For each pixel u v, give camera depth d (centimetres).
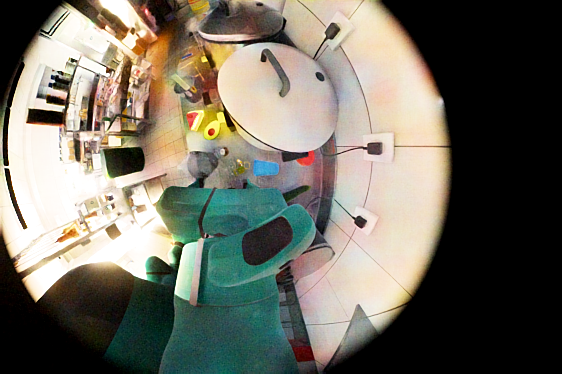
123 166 115.0
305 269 18.1
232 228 10.6
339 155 22.3
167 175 156.3
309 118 12.4
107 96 61.7
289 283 34.1
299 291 30.9
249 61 12.3
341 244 15.8
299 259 17.9
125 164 118.9
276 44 10.1
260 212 11.3
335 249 18.0
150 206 109.6
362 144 10.8
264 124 16.3
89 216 52.4
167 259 118.0
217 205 12.6
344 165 20.1
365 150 9.6
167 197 12.7
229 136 42.1
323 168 32.8
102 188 178.2
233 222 10.4
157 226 201.6
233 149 42.8
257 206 12.6
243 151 42.0
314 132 13.5
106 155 82.0
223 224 10.1
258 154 40.9
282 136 16.0
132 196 121.5
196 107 42.6
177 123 136.3
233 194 14.6
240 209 12.2
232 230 10.8
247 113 16.7
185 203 12.5
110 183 215.7
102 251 83.4
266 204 12.8
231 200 13.5
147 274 18.7
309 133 13.9
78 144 98.4
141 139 160.7
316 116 11.8
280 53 9.9
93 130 64.1
